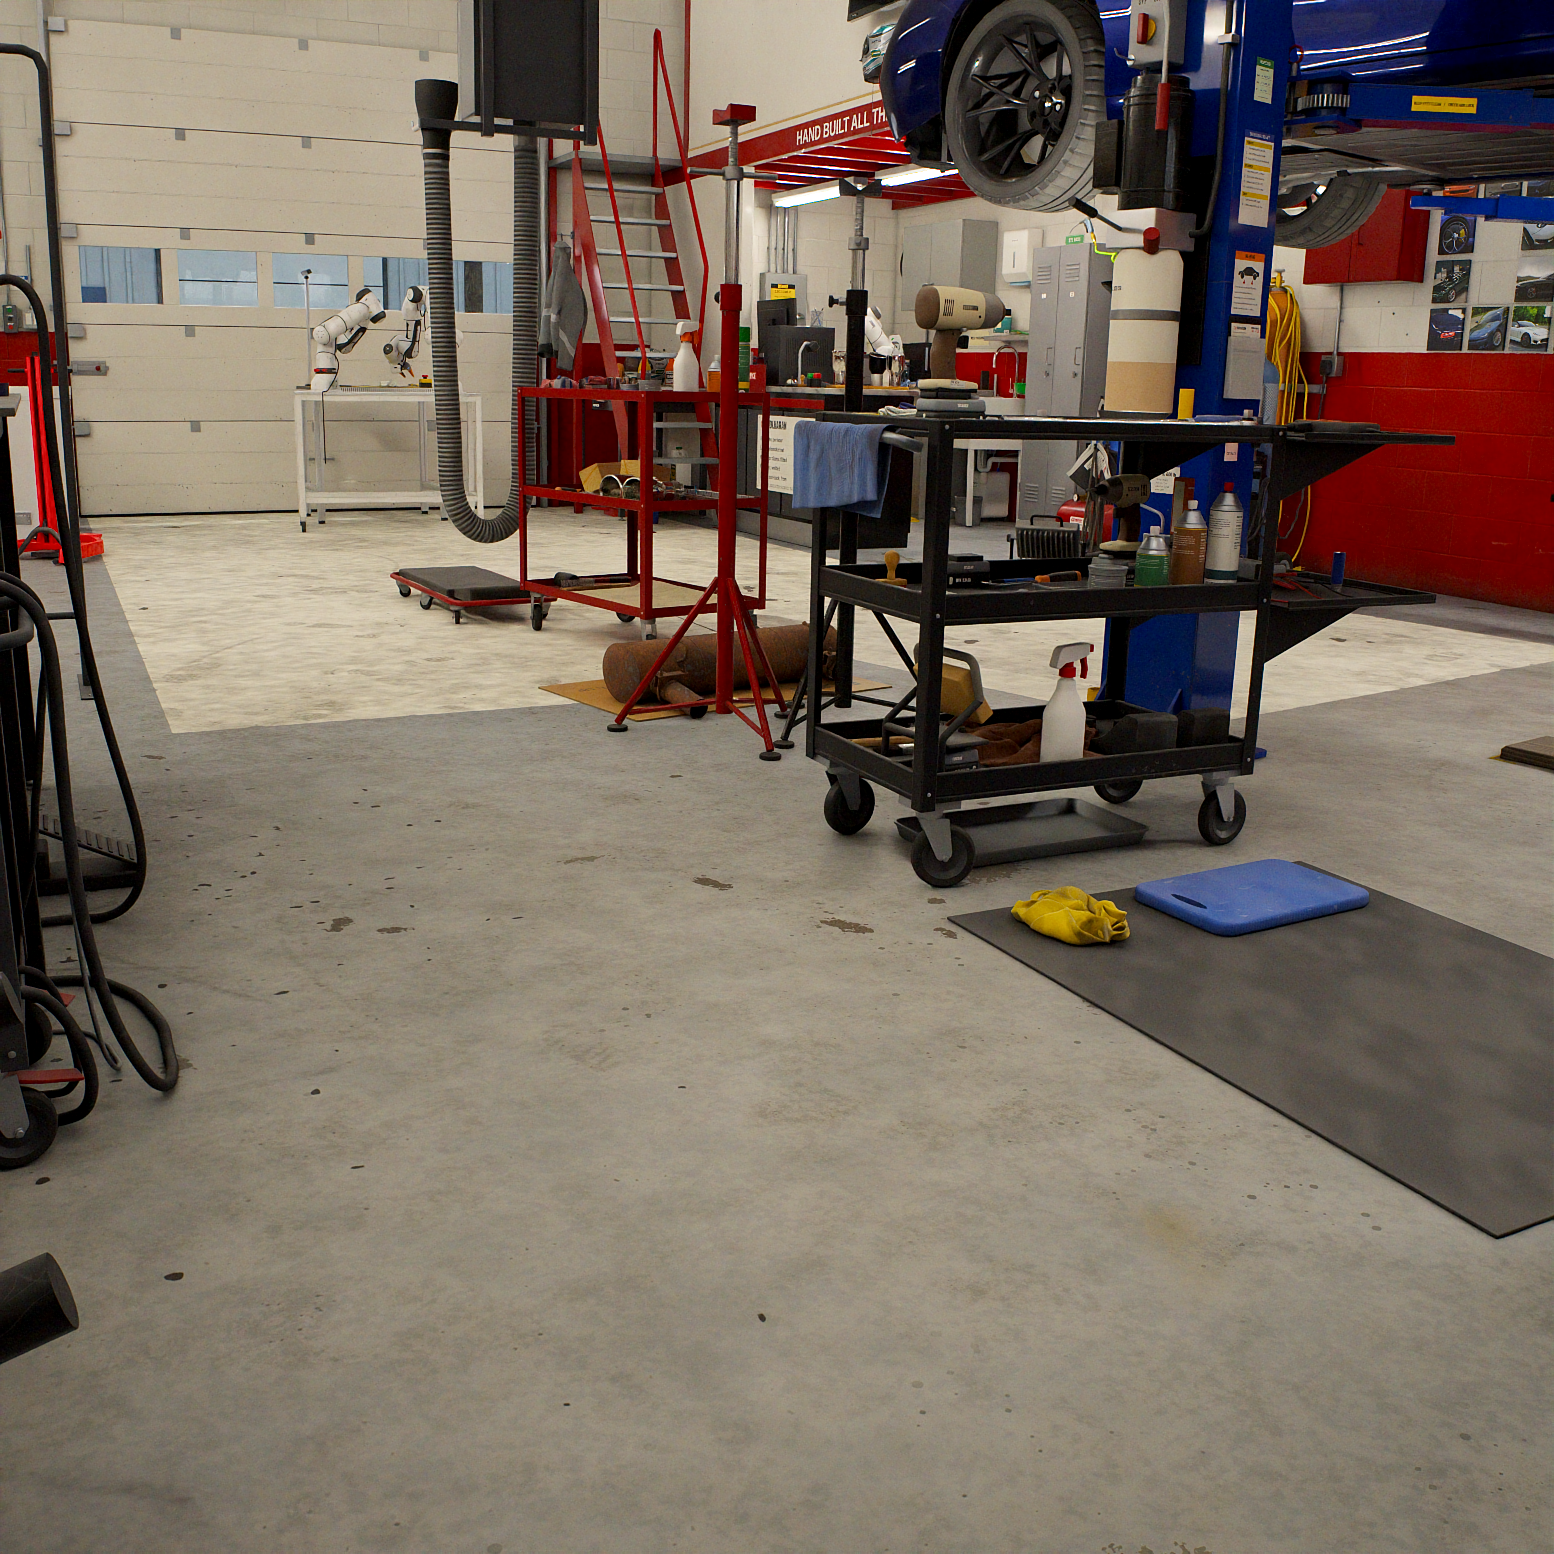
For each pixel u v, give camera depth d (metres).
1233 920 2.659
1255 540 7.225
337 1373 1.442
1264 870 2.942
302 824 3.206
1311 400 8.163
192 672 4.789
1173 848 3.188
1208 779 3.154
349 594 6.542
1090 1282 1.625
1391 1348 1.514
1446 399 7.365
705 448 9.930
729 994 2.376
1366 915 2.783
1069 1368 1.479
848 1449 1.358
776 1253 1.669
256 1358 1.459
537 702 4.459
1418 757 4.051
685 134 10.268
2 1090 1.752
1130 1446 1.367
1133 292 3.666
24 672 3.348
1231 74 3.573
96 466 9.699
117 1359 1.447
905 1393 1.438
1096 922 2.614
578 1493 1.294
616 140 10.705
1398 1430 1.390
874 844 3.167
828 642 4.815
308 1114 1.952
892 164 9.810
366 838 3.122
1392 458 7.705
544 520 10.076
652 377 10.637
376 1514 1.260
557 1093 2.032
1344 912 2.797
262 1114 1.948
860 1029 2.259
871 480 2.669
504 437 10.820
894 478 8.767
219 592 6.531
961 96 5.166
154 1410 1.377
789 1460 1.342
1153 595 2.920
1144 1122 1.988
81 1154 1.830
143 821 3.198
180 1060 2.093
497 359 10.664
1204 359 3.756
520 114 5.316
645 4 10.555
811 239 11.528
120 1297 1.547
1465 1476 1.328
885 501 8.778
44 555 7.561
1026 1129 1.964
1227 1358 1.497
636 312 9.307
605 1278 1.614
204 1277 1.589
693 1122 1.963
